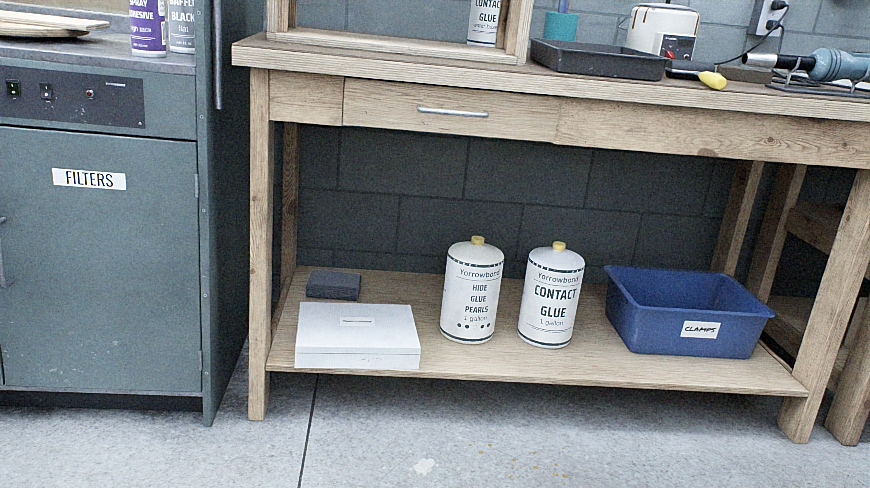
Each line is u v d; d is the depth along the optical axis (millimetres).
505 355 1795
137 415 1669
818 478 1709
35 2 1720
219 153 1531
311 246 2251
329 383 1877
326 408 1768
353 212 2220
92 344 1552
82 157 1405
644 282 2085
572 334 1947
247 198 1919
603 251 2336
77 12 1728
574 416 1847
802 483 1683
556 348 1859
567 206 2268
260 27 1951
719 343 1877
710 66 1569
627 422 1846
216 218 1545
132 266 1495
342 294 1996
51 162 1404
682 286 2099
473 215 2255
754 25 2075
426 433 1711
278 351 1701
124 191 1436
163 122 1392
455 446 1674
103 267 1491
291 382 1864
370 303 2003
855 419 1822
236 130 1703
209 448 1580
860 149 1561
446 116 1446
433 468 1590
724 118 1512
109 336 1549
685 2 2067
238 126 1725
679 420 1882
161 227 1469
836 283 1712
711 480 1656
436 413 1795
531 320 1841
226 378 1796
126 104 1374
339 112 1444
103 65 1346
